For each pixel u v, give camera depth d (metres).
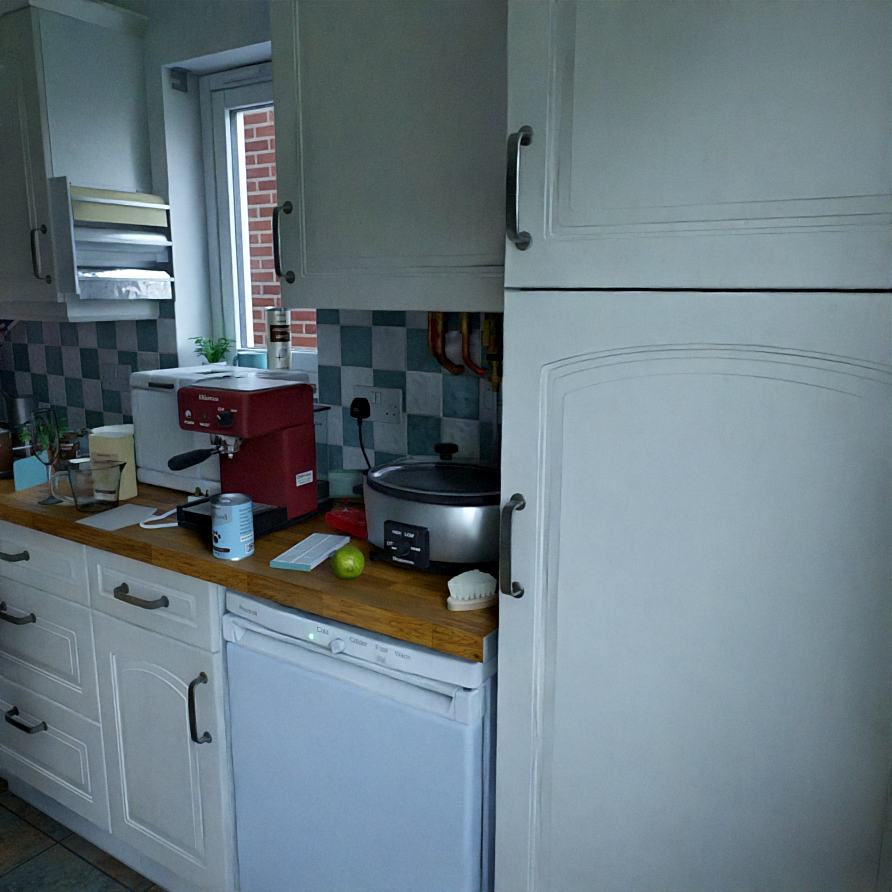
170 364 2.370
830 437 0.862
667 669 1.011
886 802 0.892
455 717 1.220
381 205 1.379
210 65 2.189
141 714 1.692
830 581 0.886
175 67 2.196
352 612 1.272
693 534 0.964
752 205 0.869
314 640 1.355
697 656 0.987
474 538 1.318
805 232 0.843
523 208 1.016
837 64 0.802
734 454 0.921
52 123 2.030
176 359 2.351
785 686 0.933
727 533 0.941
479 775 1.251
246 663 1.474
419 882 1.320
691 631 0.985
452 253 1.317
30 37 1.973
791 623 0.917
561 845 1.147
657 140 0.911
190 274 2.351
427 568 1.350
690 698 1.001
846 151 0.810
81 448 2.335
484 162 1.257
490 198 1.262
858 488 0.855
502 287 1.276
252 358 2.226
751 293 0.883
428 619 1.202
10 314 2.275
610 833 1.098
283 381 1.669
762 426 0.899
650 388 0.963
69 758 1.893
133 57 2.198
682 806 1.031
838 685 0.900
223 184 2.316
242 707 1.502
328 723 1.379
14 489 1.965
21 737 2.010
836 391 0.851
